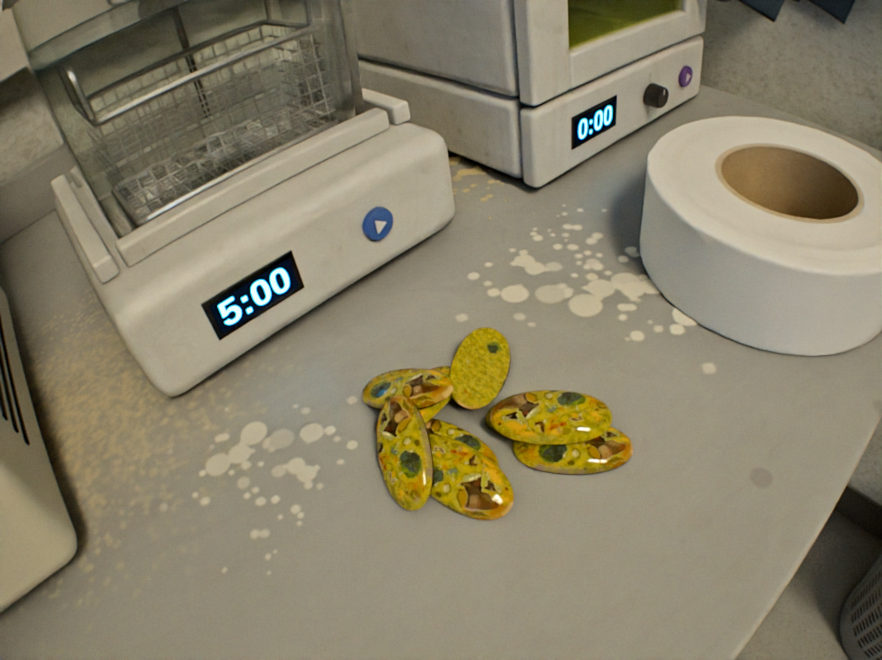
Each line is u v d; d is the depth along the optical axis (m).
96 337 0.330
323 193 0.281
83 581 0.212
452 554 0.213
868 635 0.795
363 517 0.228
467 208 0.379
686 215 0.260
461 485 0.223
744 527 0.204
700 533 0.206
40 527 0.188
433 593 0.202
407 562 0.212
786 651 0.883
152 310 0.240
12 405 0.225
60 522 0.202
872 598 0.764
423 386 0.248
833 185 0.288
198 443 0.263
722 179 0.280
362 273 0.319
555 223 0.357
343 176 0.288
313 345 0.303
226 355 0.280
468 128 0.389
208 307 0.258
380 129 0.315
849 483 1.012
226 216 0.273
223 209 0.273
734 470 0.223
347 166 0.294
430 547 0.216
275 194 0.282
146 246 0.253
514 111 0.349
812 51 0.666
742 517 0.207
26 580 0.189
